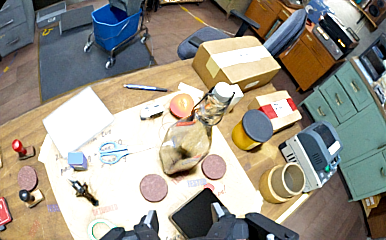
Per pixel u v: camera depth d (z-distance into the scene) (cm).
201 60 59.5
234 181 52.7
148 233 12.2
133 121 51.5
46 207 35.5
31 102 122.0
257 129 51.4
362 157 146.6
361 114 137.8
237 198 50.9
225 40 60.2
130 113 52.2
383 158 124.3
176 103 51.7
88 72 148.5
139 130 51.0
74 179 40.9
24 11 104.6
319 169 49.1
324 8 159.1
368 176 143.3
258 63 60.1
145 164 47.9
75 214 37.6
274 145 61.7
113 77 153.4
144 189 44.0
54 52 146.0
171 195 46.6
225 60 55.8
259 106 59.3
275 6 181.5
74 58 149.8
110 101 51.9
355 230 160.8
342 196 173.6
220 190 50.6
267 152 59.7
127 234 13.9
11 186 33.4
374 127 128.5
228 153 55.7
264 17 201.2
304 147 52.2
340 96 153.3
